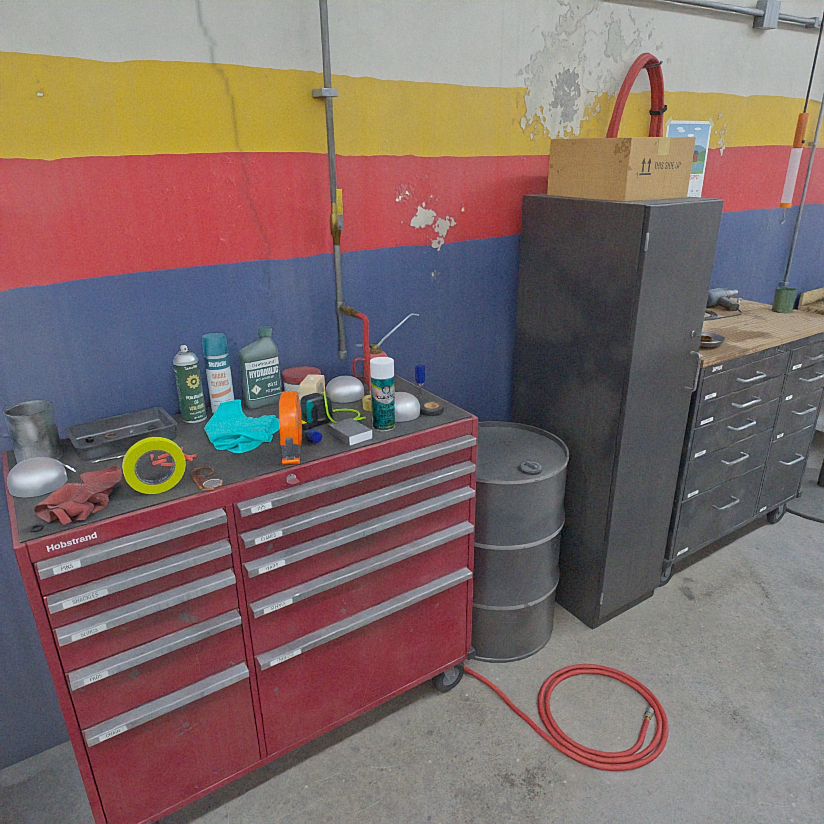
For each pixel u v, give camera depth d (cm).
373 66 185.4
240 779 187.2
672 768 189.2
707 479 249.5
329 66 172.6
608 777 186.7
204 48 160.1
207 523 137.9
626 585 242.9
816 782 184.6
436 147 205.1
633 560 239.9
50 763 192.6
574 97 229.5
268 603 154.8
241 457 154.3
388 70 188.3
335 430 163.9
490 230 227.7
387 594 179.3
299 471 150.3
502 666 226.8
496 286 237.5
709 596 260.9
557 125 229.3
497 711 208.8
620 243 194.0
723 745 196.3
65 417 169.6
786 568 277.6
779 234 332.1
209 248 176.2
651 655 231.1
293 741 177.3
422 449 168.6
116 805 151.6
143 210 164.2
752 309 287.0
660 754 193.6
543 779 186.3
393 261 209.7
